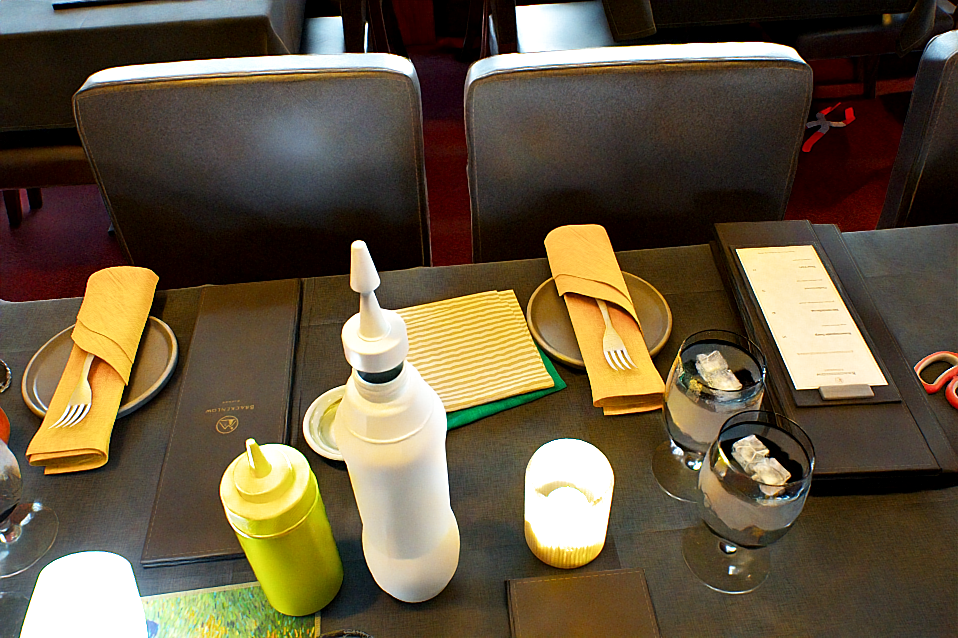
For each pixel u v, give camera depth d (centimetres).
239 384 84.6
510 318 91.3
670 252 100.0
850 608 66.0
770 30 222.2
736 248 93.3
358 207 109.9
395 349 47.5
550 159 104.1
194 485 75.5
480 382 84.2
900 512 72.3
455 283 97.1
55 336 90.0
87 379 83.6
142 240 111.9
